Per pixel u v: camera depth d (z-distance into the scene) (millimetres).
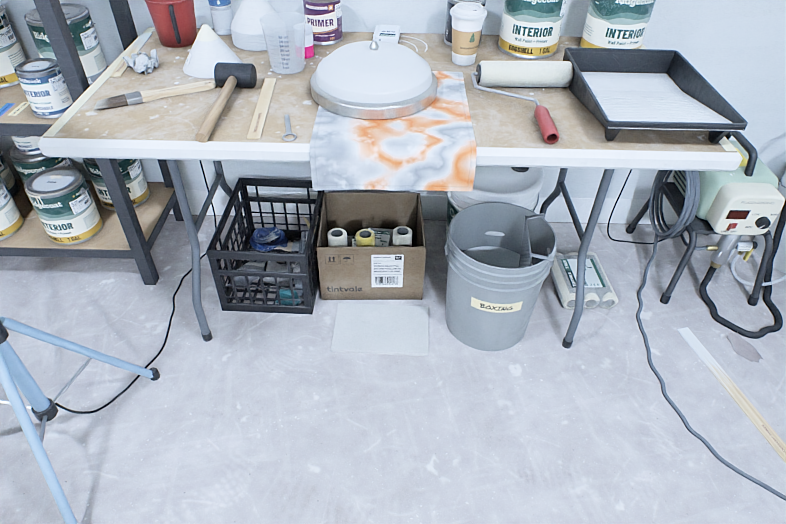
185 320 1786
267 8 1541
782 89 1848
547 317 1823
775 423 1541
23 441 1460
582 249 1590
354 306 1831
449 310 1721
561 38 1676
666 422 1538
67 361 1656
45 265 1967
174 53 1536
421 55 1557
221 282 1735
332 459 1438
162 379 1614
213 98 1335
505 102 1347
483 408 1560
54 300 1840
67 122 1234
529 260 1526
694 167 1198
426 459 1443
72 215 1753
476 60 1538
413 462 1436
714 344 1751
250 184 1952
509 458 1449
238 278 1833
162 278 1929
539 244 1665
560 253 1980
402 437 1489
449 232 1567
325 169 1202
